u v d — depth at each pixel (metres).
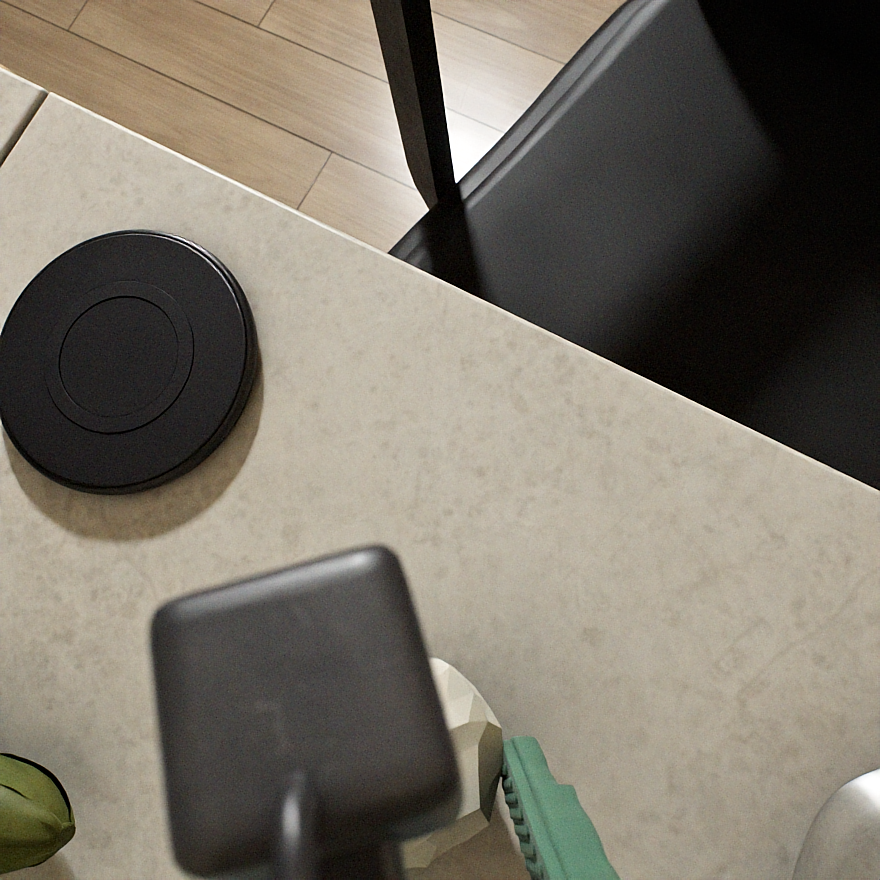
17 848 0.237
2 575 0.293
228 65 1.195
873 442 0.492
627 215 0.543
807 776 0.244
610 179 0.549
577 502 0.269
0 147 0.329
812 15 0.524
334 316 0.294
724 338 0.520
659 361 0.520
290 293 0.298
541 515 0.270
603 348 0.527
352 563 0.074
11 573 0.292
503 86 1.125
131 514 0.290
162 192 0.314
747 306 0.522
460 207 0.560
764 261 0.526
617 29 0.568
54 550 0.292
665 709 0.253
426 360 0.286
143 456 0.285
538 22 1.136
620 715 0.255
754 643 0.253
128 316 0.296
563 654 0.260
